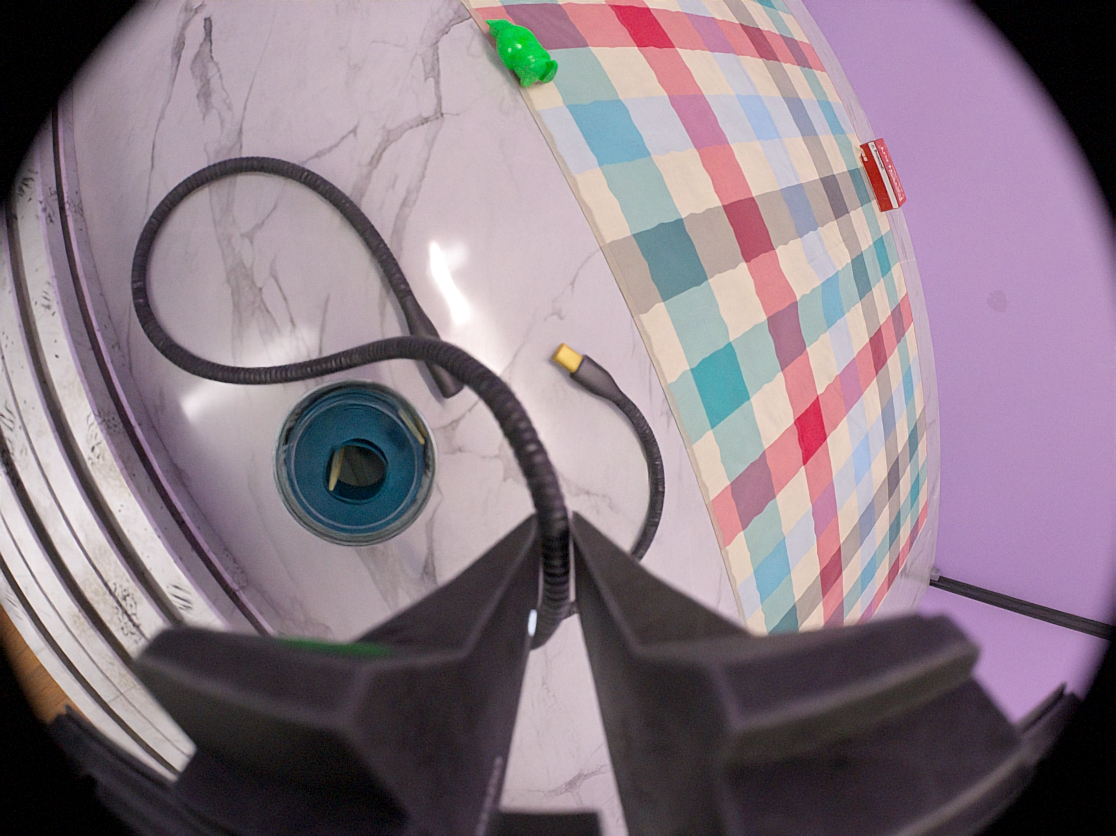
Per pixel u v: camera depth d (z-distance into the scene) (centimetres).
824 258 29.0
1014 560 40.4
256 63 11.6
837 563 34.6
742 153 24.4
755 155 25.0
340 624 16.4
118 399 10.3
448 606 5.6
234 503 14.2
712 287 23.6
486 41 16.3
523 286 18.8
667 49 21.1
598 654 6.6
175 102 10.1
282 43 11.9
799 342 28.0
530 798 22.0
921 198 35.7
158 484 11.4
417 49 14.9
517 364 19.1
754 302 25.3
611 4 18.9
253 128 12.4
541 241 18.9
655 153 21.2
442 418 17.8
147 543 9.5
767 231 25.7
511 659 6.5
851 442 33.1
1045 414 30.7
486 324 18.3
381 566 17.2
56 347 7.3
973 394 41.5
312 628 15.9
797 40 28.4
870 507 36.9
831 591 34.9
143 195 10.6
